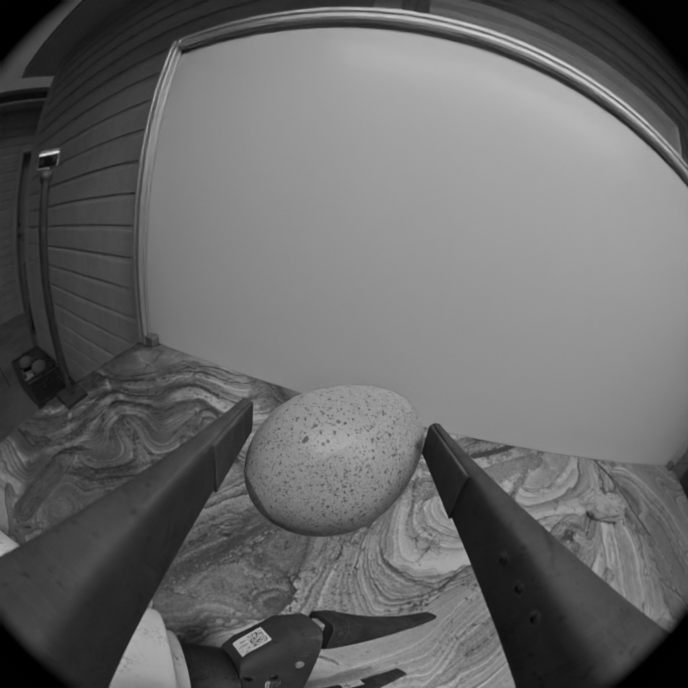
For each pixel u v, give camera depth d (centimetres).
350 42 30.6
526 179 35.0
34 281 114.4
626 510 33.5
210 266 54.1
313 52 32.6
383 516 37.3
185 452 6.0
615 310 37.9
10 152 91.6
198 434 7.1
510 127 31.8
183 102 40.0
